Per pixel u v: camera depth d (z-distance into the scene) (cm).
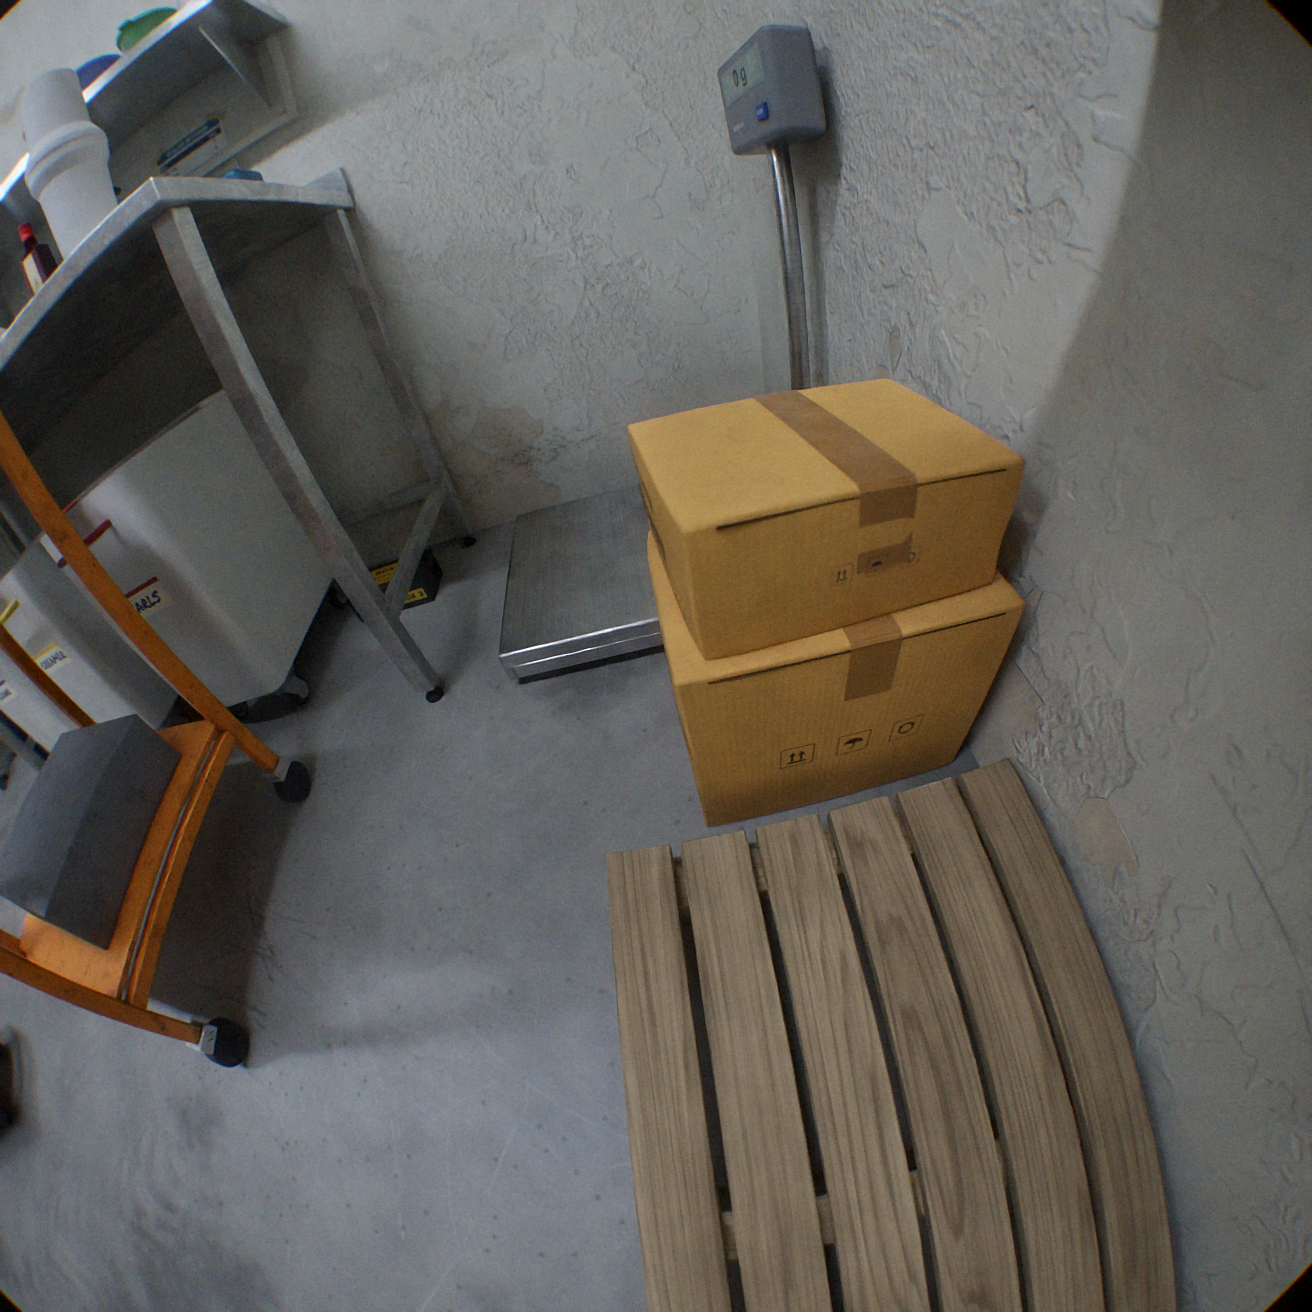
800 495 31.2
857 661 39.9
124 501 47.8
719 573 33.8
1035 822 41.3
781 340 86.5
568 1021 45.8
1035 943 33.5
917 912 39.2
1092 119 12.5
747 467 35.1
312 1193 30.2
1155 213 13.1
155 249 31.7
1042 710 42.0
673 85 56.9
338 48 38.9
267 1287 18.5
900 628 38.7
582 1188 32.5
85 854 34.9
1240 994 14.7
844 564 34.6
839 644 38.9
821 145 43.6
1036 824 41.2
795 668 39.8
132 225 22.8
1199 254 11.8
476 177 66.4
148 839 44.8
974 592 39.7
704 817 57.4
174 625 64.6
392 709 84.5
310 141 51.9
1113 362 22.7
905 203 36.3
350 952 54.0
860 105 32.6
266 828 70.4
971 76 18.4
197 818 50.0
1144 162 11.4
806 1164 26.3
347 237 64.6
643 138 64.9
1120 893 30.6
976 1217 18.6
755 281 87.5
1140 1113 18.5
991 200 25.8
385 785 72.9
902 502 31.8
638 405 106.5
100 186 20.1
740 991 38.3
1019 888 37.6
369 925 56.6
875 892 41.7
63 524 33.6
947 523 33.6
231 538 70.9
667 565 40.3
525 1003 47.8
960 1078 27.9
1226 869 18.8
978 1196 19.9
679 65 53.7
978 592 39.6
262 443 47.6
